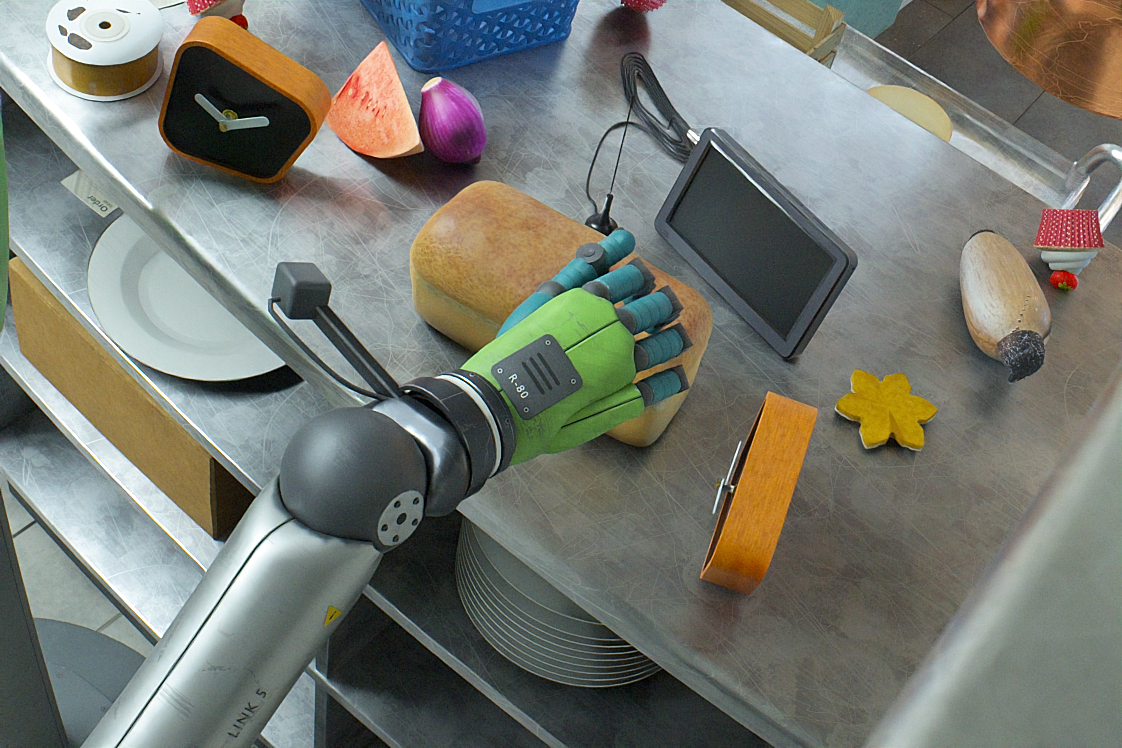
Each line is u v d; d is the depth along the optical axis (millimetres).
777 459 952
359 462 613
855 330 1253
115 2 1209
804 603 999
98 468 1438
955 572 1064
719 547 912
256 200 1140
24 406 1729
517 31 1398
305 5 1365
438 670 1387
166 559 1656
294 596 586
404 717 1327
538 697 1147
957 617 82
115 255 1347
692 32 1540
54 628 1589
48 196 1395
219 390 1289
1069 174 1821
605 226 1239
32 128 1462
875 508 1094
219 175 1146
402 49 1350
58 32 1150
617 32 1497
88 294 1289
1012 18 964
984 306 1246
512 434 695
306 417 1304
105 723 550
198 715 553
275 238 1114
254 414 1283
